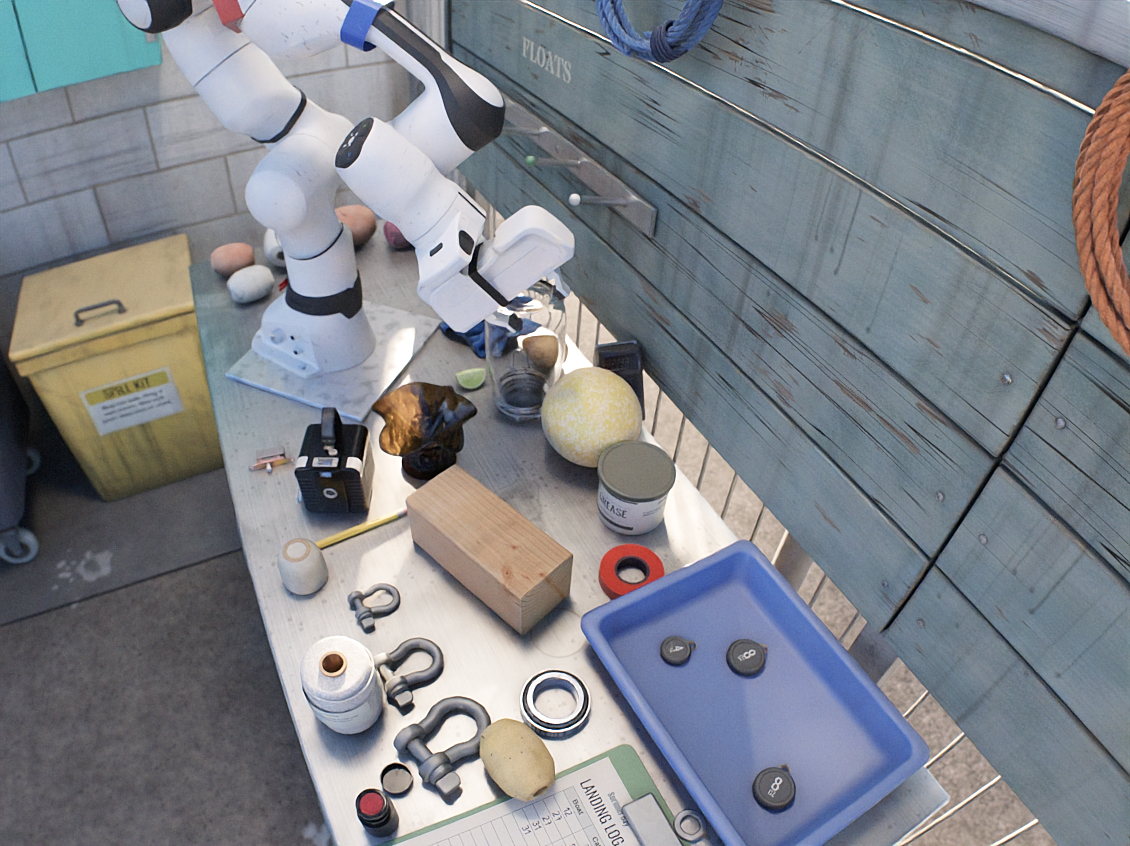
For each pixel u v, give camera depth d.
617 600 0.843
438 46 0.802
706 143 0.828
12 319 1.917
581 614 0.881
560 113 1.134
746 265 0.834
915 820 0.690
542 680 0.790
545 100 1.153
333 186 0.986
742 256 0.836
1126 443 0.472
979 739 0.676
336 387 1.147
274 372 1.165
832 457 0.793
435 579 0.904
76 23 1.322
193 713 1.551
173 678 1.611
